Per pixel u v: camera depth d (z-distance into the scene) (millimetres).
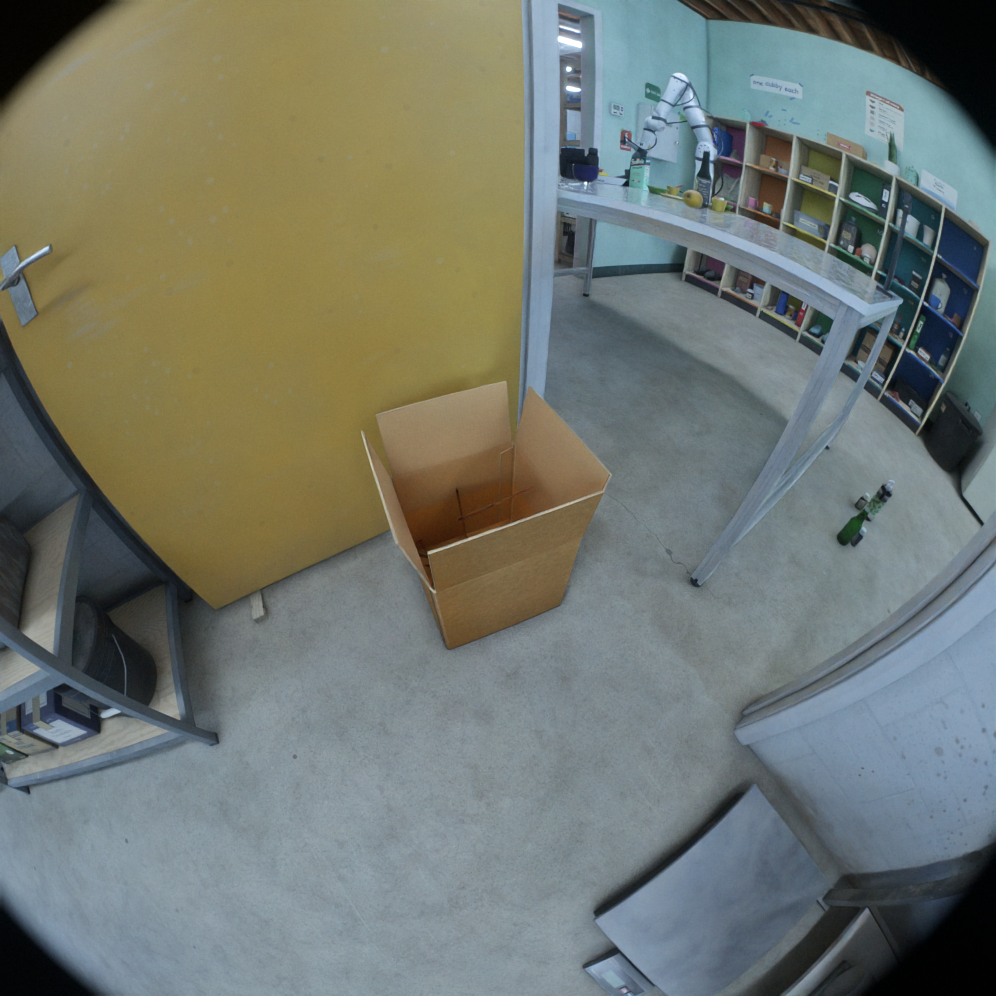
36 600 397
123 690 571
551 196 710
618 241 2584
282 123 348
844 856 347
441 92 414
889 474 1272
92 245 295
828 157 1207
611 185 1271
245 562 919
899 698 302
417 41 312
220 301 511
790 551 1039
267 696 816
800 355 2057
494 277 762
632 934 376
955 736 170
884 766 310
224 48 178
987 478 866
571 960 387
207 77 210
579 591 1006
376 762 728
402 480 884
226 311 529
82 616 546
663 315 2263
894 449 1408
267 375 655
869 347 1751
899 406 1589
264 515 863
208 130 289
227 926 372
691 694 795
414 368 827
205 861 491
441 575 629
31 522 540
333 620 963
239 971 271
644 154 1292
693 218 573
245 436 709
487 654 902
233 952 315
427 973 372
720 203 937
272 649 901
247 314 555
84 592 757
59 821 371
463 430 871
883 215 1032
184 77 184
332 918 457
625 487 1244
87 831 406
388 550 1108
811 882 328
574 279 2702
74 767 467
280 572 1015
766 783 604
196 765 665
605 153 1942
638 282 2748
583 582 1023
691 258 2770
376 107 396
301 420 762
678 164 2193
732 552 1056
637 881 511
